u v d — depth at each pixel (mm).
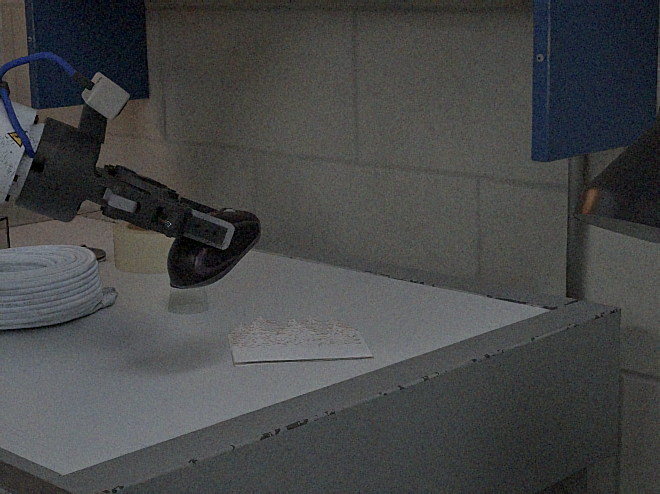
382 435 1081
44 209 1014
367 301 1382
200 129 1917
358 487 1068
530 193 1512
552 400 1260
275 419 1015
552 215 1495
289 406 1045
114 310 1366
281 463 998
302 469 1016
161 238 1523
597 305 1339
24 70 2224
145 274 1529
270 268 1547
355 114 1690
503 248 1554
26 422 1026
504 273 1559
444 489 1153
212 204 1926
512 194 1531
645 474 1463
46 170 994
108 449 963
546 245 1508
